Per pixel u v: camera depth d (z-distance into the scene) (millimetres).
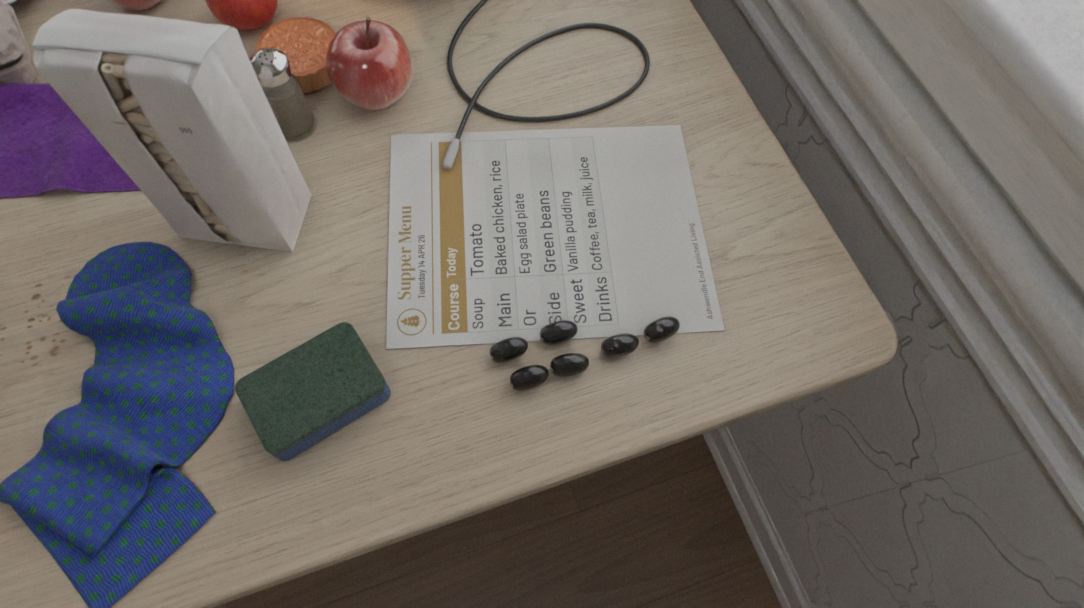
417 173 597
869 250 683
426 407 505
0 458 476
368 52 565
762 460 1066
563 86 650
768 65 756
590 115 635
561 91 647
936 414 657
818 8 618
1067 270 472
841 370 530
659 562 1151
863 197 669
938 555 715
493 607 1111
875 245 672
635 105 643
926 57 534
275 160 491
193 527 458
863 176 647
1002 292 525
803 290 561
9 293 533
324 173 595
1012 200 498
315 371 481
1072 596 562
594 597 1123
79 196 575
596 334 535
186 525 458
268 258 555
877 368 538
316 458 485
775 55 722
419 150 608
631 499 1196
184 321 504
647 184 601
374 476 481
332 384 477
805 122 722
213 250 556
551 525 1171
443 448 492
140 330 505
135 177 473
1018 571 613
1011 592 628
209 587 445
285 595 1107
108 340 512
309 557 456
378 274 552
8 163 582
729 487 1201
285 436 459
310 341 490
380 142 612
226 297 538
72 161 580
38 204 570
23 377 503
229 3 622
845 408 804
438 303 542
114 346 512
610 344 515
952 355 615
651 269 563
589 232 577
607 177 603
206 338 513
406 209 580
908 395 689
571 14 693
